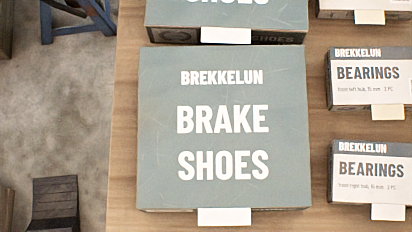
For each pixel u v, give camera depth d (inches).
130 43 18.70
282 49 16.91
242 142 16.36
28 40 52.18
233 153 16.30
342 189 16.74
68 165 49.73
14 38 52.25
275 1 17.22
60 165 49.74
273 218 17.46
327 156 17.82
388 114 17.17
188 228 17.45
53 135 50.30
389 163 16.87
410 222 17.35
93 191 49.23
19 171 49.69
